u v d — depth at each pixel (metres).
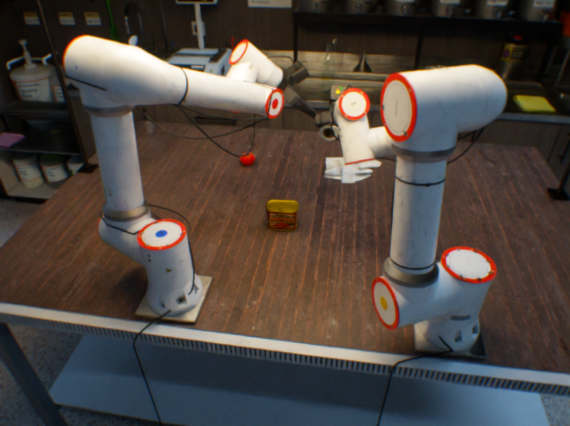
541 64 2.318
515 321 1.103
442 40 2.548
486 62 2.571
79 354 1.774
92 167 1.723
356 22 2.308
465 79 0.720
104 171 1.009
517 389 0.996
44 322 1.141
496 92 0.732
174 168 1.735
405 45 2.596
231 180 1.659
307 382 1.669
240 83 1.056
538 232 1.394
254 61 1.206
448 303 0.918
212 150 1.854
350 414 1.563
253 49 1.203
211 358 1.759
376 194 1.576
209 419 1.551
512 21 2.189
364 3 2.199
